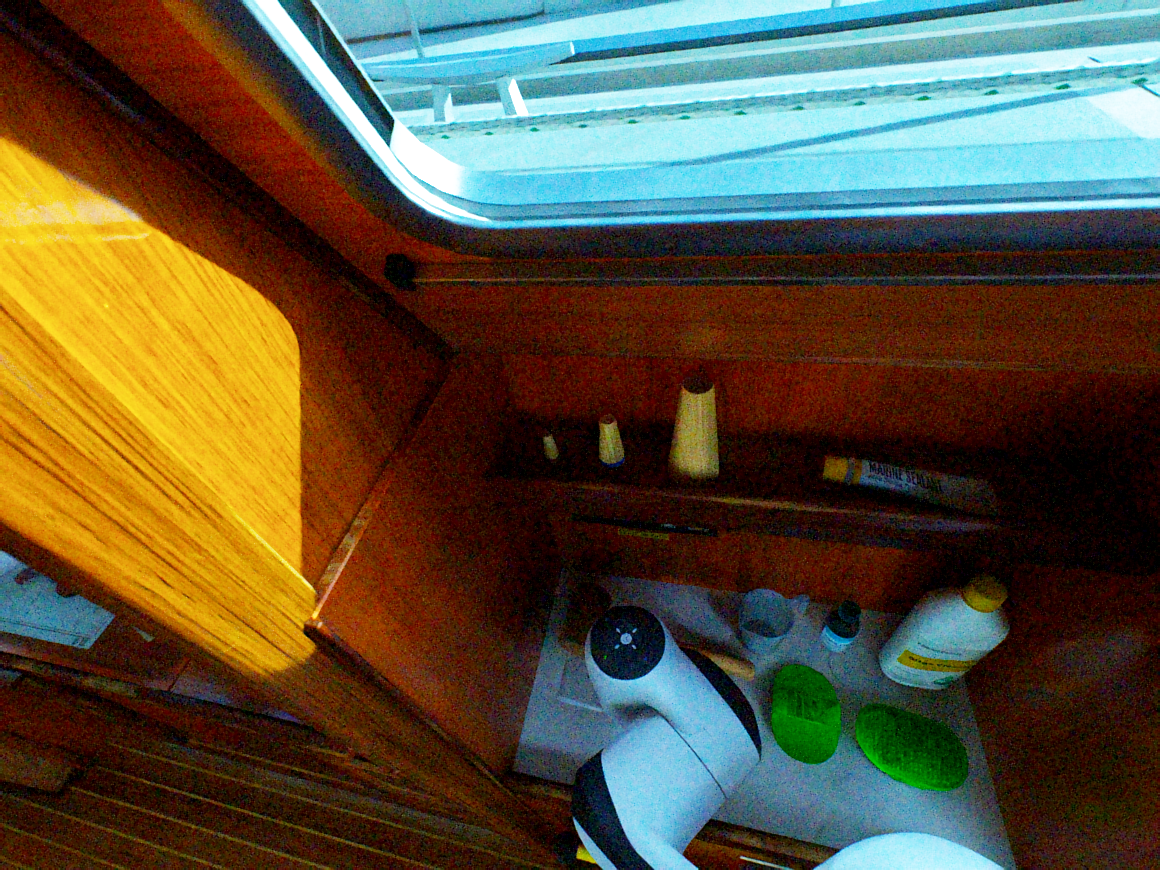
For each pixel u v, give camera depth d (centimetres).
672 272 28.8
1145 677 43.3
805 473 54.1
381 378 38.7
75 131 19.3
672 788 42.0
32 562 19.9
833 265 26.8
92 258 20.1
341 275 33.0
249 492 27.9
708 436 49.6
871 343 36.6
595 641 47.3
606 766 44.4
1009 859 58.6
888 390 49.8
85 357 20.1
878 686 72.2
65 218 19.2
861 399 51.3
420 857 136.5
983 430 50.8
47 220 18.7
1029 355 35.6
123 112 20.4
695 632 80.7
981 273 25.1
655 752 43.6
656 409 58.3
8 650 99.6
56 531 18.7
